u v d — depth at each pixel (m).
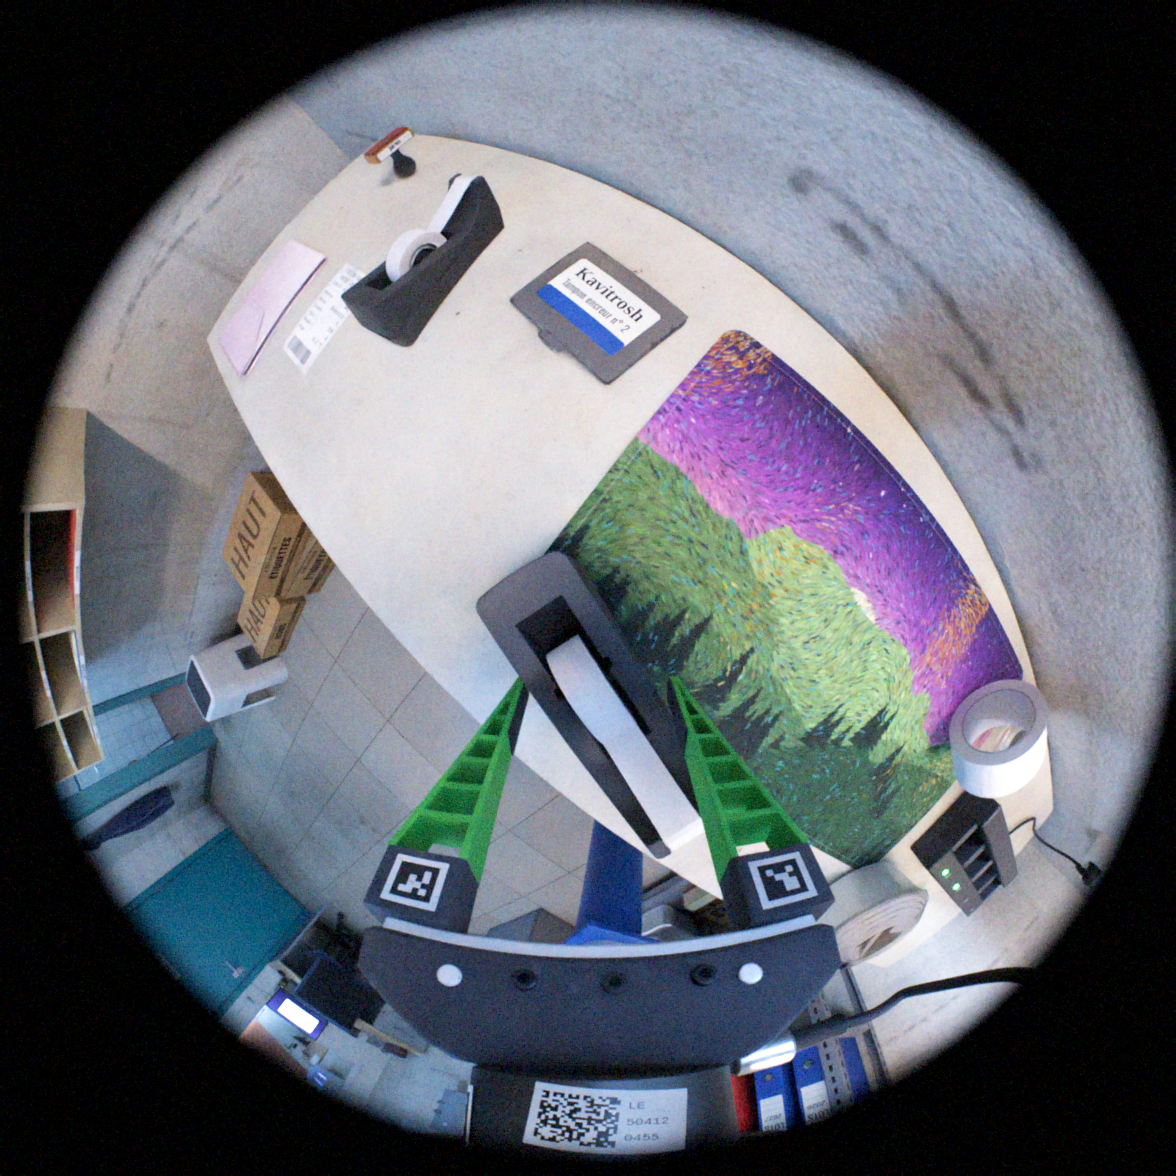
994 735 0.250
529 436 0.265
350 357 0.271
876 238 0.126
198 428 0.598
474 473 0.272
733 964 0.051
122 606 0.558
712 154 0.145
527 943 0.063
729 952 0.054
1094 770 0.134
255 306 0.258
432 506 0.278
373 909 0.064
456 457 0.272
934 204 0.071
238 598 1.198
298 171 0.286
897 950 0.296
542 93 0.133
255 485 0.856
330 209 0.250
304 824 1.486
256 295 0.261
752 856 0.083
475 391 0.265
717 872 0.092
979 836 0.228
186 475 0.644
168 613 0.808
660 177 0.197
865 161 0.079
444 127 0.214
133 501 0.481
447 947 0.054
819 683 0.261
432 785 1.318
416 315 0.240
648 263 0.239
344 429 0.278
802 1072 0.218
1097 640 0.124
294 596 1.131
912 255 0.116
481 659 0.288
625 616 0.270
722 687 0.269
